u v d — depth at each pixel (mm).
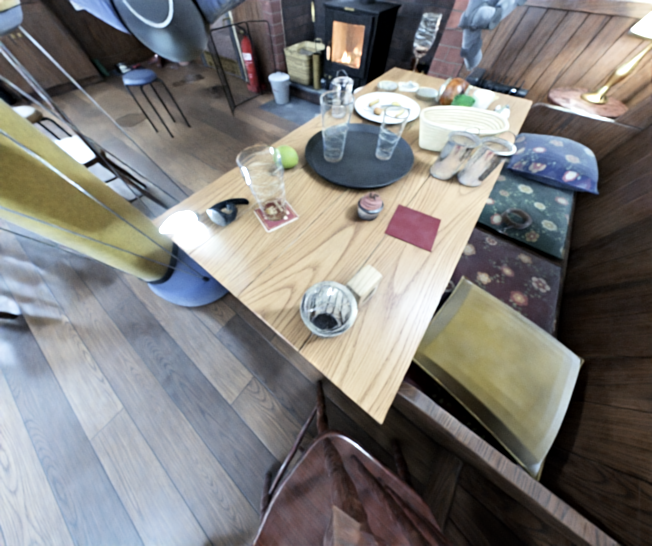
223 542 681
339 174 544
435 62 1469
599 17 1005
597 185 867
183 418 852
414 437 822
